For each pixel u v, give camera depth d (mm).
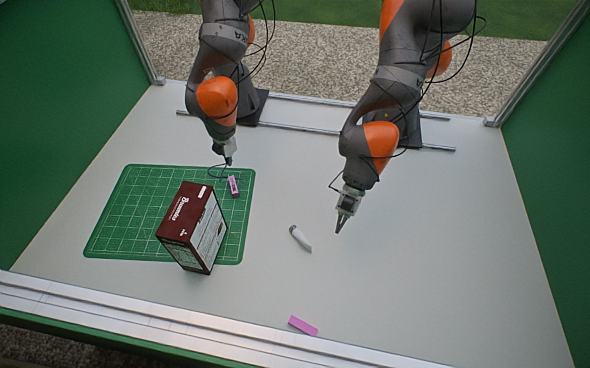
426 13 745
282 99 1617
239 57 905
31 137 1074
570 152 1033
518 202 1233
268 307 992
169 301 1004
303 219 1188
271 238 1139
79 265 1078
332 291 1022
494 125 1483
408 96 784
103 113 1389
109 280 1046
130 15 1412
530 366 893
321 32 3476
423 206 1223
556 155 1094
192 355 314
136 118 1537
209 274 1050
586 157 965
